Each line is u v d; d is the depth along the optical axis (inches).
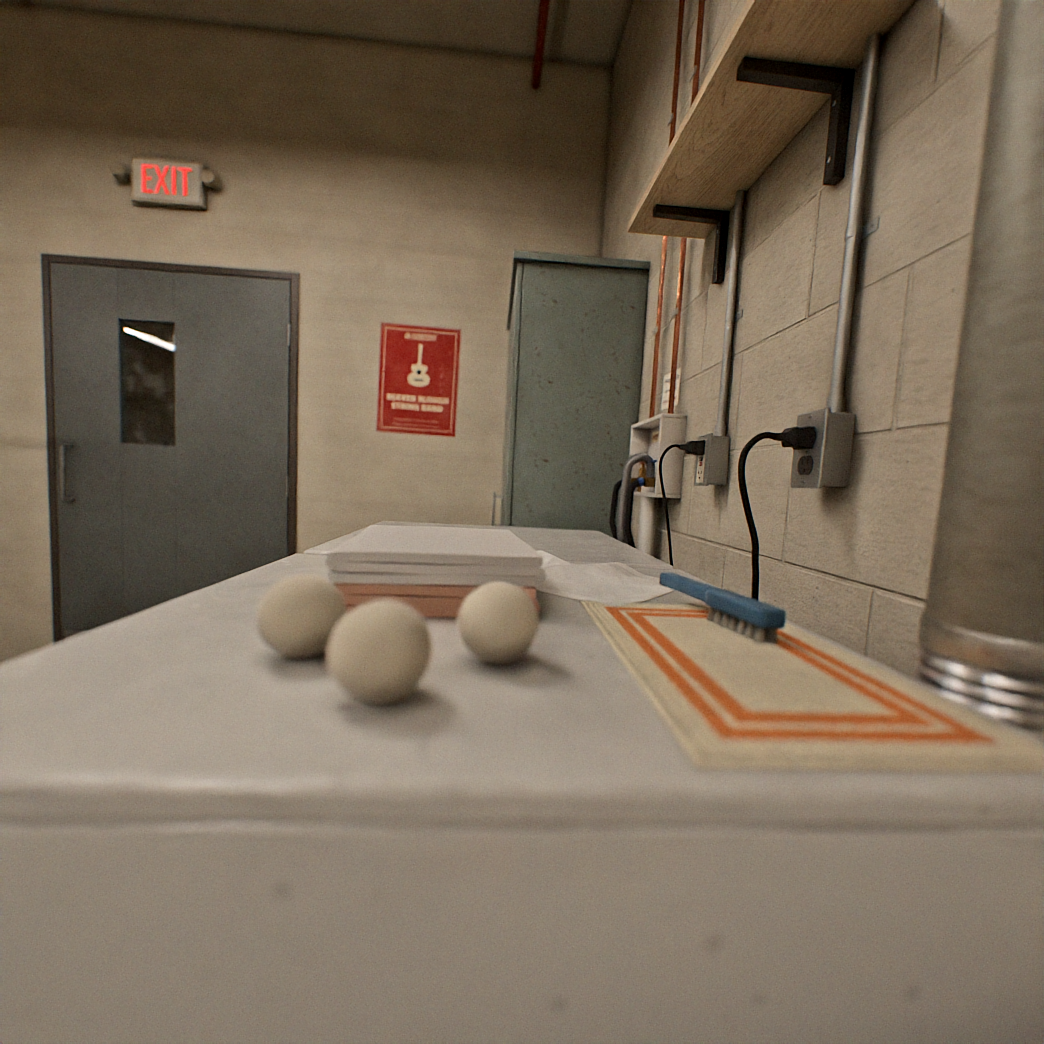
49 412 93.71
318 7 85.56
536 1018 9.96
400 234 95.13
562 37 88.98
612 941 9.91
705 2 50.53
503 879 9.63
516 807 9.52
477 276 96.74
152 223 92.22
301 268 94.59
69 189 90.81
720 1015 10.22
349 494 99.08
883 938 10.29
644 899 9.86
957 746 11.86
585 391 66.62
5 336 92.43
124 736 10.59
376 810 9.35
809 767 10.72
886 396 24.85
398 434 98.59
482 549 22.78
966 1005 10.58
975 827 10.27
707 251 47.33
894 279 24.66
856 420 26.84
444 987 9.77
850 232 26.78
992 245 14.87
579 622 21.27
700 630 20.66
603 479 67.87
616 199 86.78
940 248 22.14
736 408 40.26
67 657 14.64
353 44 91.53
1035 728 14.27
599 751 11.00
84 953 9.25
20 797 8.91
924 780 10.50
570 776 10.00
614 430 67.35
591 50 91.34
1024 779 10.73
